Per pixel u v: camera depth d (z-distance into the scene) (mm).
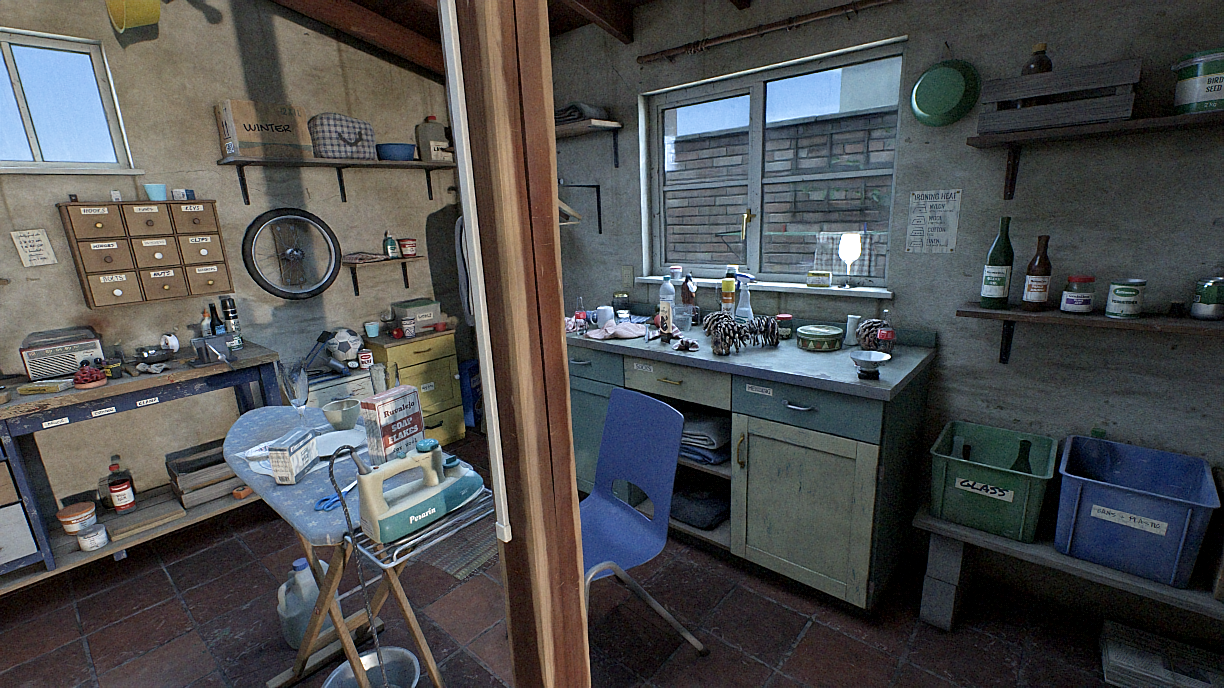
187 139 2713
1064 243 1749
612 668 1799
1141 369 1694
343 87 3219
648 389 2300
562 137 3038
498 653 1884
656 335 2392
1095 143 1651
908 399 1872
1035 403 1892
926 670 1735
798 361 1961
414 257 3516
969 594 2049
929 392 2108
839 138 3595
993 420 1987
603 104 2836
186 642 2006
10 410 1971
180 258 2614
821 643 1858
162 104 2625
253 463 1389
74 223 2326
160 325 2732
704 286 2639
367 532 1029
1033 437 1889
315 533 1067
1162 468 1682
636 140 2750
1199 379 1615
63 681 1858
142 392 2278
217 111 2727
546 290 741
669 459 1696
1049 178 1739
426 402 3457
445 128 3739
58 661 1946
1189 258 1574
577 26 2825
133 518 2422
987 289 1802
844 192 3649
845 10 1965
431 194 3725
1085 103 1483
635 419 1863
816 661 1787
